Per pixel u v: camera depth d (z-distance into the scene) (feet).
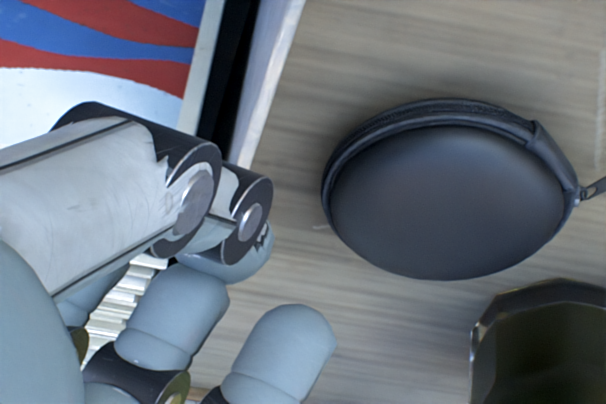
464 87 1.161
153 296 0.590
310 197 1.296
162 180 0.443
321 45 1.132
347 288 1.414
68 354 0.314
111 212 0.410
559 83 1.150
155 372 0.573
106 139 0.434
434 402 1.589
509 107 1.178
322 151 1.240
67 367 0.312
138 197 0.426
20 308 0.304
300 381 0.565
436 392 1.571
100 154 0.422
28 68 0.823
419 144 1.098
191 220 0.473
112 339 0.941
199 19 0.879
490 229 1.154
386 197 1.132
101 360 0.576
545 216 1.149
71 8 0.859
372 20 1.105
